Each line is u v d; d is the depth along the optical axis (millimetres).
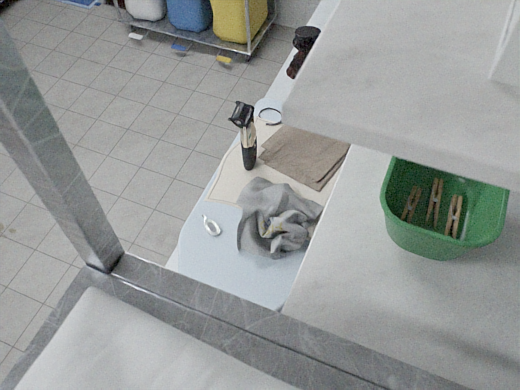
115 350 274
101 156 2536
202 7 2799
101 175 2464
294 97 279
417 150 263
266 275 1018
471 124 263
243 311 374
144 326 295
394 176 597
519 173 247
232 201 1127
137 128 2641
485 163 251
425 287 573
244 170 1178
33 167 287
